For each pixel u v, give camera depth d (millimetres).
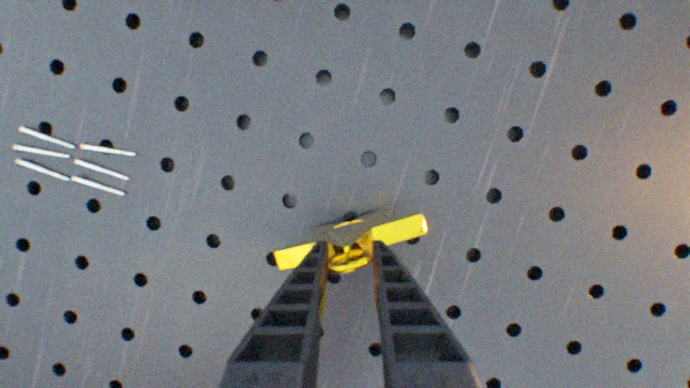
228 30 245
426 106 246
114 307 270
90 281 269
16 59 252
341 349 267
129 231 263
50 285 270
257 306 266
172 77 250
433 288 260
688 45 245
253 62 249
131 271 267
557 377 264
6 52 252
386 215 240
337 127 250
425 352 122
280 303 140
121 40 248
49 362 277
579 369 263
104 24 247
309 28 243
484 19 238
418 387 98
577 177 248
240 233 260
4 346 277
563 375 264
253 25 244
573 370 263
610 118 242
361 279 261
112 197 261
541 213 251
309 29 243
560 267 255
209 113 252
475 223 254
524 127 245
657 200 247
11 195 263
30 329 275
